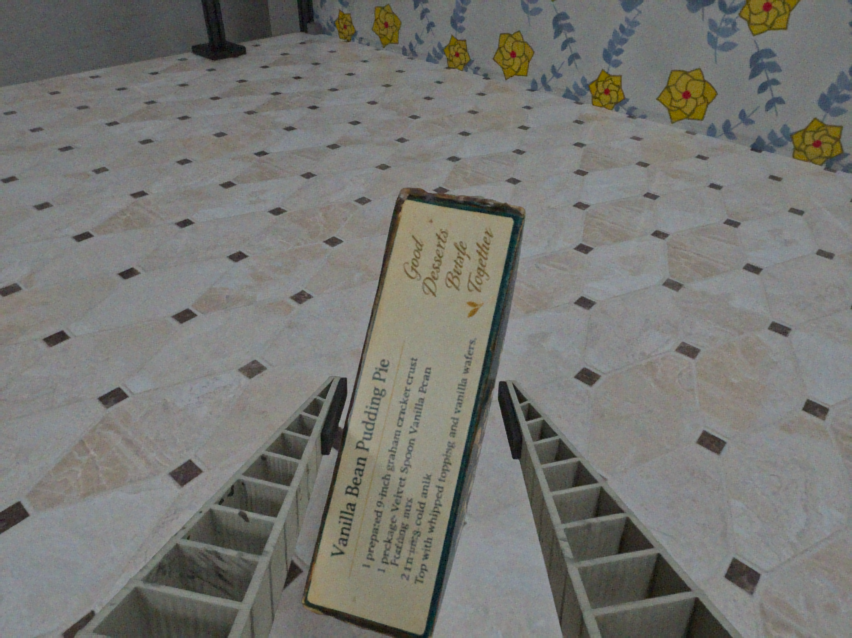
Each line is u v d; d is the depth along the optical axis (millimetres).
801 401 341
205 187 539
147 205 507
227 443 303
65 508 270
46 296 399
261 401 327
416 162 600
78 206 502
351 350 364
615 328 390
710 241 488
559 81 782
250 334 373
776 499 286
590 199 544
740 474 298
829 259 471
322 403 150
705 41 646
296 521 111
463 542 263
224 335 372
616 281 435
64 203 505
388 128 675
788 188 578
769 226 513
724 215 527
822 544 267
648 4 667
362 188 547
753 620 239
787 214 532
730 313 408
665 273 446
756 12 603
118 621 83
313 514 271
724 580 252
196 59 882
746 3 605
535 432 142
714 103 668
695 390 345
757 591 249
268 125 671
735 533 271
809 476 298
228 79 807
